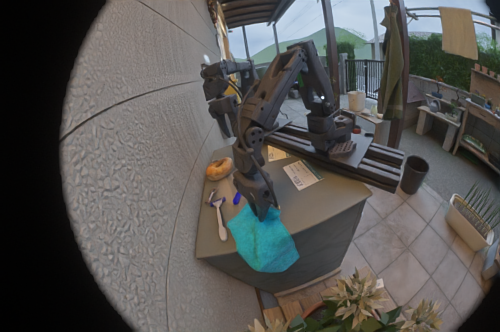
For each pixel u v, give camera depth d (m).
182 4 0.269
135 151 0.133
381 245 0.731
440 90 1.438
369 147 0.361
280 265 0.252
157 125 0.209
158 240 0.127
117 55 0.067
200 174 0.387
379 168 0.294
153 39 0.162
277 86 0.179
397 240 0.718
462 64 0.892
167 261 0.123
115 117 0.088
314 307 0.210
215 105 0.277
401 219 0.837
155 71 0.196
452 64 1.096
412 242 0.658
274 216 0.253
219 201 0.310
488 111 0.517
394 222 0.839
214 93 0.272
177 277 0.122
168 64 0.255
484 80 0.551
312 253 0.348
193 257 0.195
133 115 0.133
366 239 0.801
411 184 0.939
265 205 0.212
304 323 0.099
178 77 0.323
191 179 0.320
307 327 0.104
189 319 0.077
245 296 0.297
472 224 0.389
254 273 0.309
